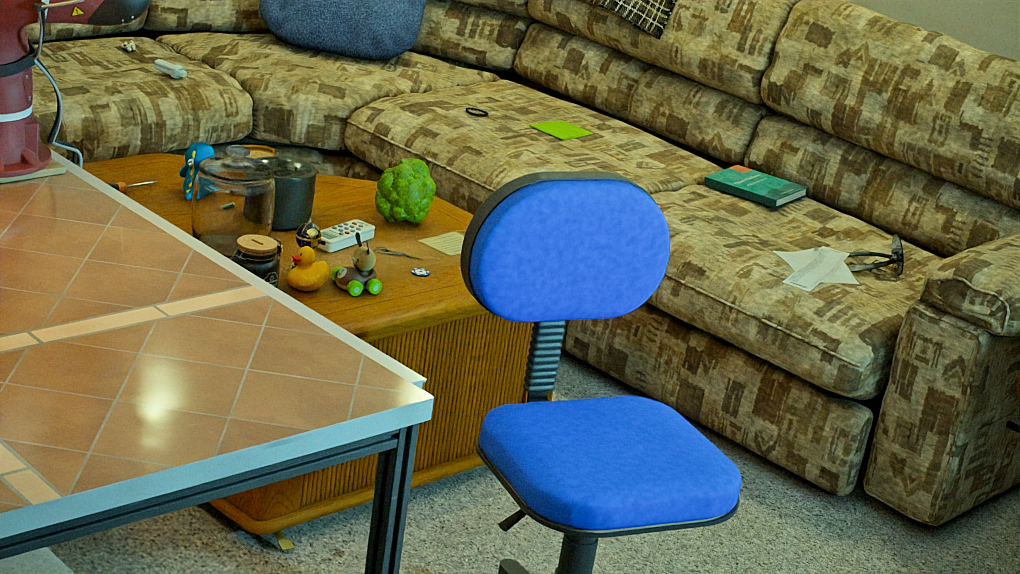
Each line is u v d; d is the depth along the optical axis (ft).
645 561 12.428
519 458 9.909
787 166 15.813
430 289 12.376
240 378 7.445
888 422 13.292
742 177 15.715
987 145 14.418
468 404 12.860
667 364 14.528
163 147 16.032
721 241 14.357
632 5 16.853
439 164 15.862
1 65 8.968
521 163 15.579
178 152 16.515
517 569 11.436
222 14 18.038
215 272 8.453
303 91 16.793
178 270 8.411
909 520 13.515
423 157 16.003
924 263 14.500
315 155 17.082
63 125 15.255
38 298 7.882
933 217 14.806
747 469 13.969
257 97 16.797
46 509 6.292
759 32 15.994
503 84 17.831
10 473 6.417
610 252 10.567
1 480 6.360
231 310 8.073
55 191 9.141
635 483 9.746
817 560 12.754
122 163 13.862
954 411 12.856
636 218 10.551
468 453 13.067
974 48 14.880
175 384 7.303
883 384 13.432
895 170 15.138
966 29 16.236
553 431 10.194
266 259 11.725
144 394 7.177
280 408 7.245
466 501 12.876
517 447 10.006
